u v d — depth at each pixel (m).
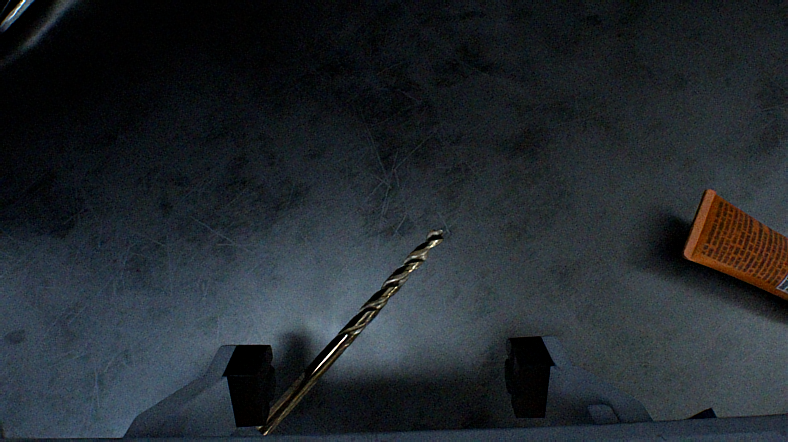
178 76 0.224
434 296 0.203
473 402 0.195
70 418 0.194
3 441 0.106
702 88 0.221
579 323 0.200
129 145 0.217
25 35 0.229
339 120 0.219
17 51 0.227
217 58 0.225
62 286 0.205
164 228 0.210
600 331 0.200
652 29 0.227
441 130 0.217
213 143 0.217
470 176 0.213
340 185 0.213
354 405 0.195
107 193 0.213
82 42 0.228
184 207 0.211
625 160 0.214
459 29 0.227
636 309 0.201
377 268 0.205
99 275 0.206
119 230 0.209
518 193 0.211
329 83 0.222
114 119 0.220
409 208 0.210
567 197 0.211
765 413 0.193
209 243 0.208
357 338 0.200
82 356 0.199
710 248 0.188
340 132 0.218
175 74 0.224
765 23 0.227
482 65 0.224
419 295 0.203
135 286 0.205
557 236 0.208
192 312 0.202
